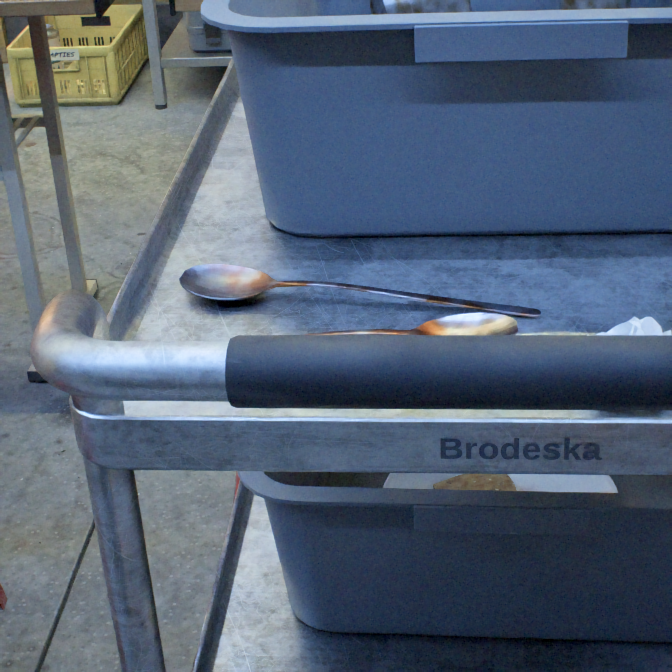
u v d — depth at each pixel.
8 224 3.012
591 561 0.941
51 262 2.831
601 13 0.747
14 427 2.283
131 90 3.760
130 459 0.658
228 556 1.083
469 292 0.784
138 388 0.531
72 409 0.658
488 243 0.839
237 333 0.756
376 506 0.911
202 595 1.883
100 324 0.619
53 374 0.542
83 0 1.886
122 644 0.730
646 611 0.965
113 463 0.660
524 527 0.905
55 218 3.027
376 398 0.521
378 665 0.984
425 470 0.646
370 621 1.000
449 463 0.642
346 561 0.965
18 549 1.993
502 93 0.787
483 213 0.835
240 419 0.640
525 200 0.828
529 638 0.996
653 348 0.510
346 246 0.845
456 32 0.750
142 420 0.645
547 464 0.637
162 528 2.021
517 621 0.984
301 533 0.954
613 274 0.795
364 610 0.993
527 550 0.941
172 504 2.072
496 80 0.782
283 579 1.073
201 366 0.526
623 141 0.800
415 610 0.988
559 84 0.781
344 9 1.245
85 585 1.914
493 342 0.518
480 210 0.834
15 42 3.651
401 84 0.788
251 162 0.973
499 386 0.513
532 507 0.898
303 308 0.778
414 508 0.907
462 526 0.911
